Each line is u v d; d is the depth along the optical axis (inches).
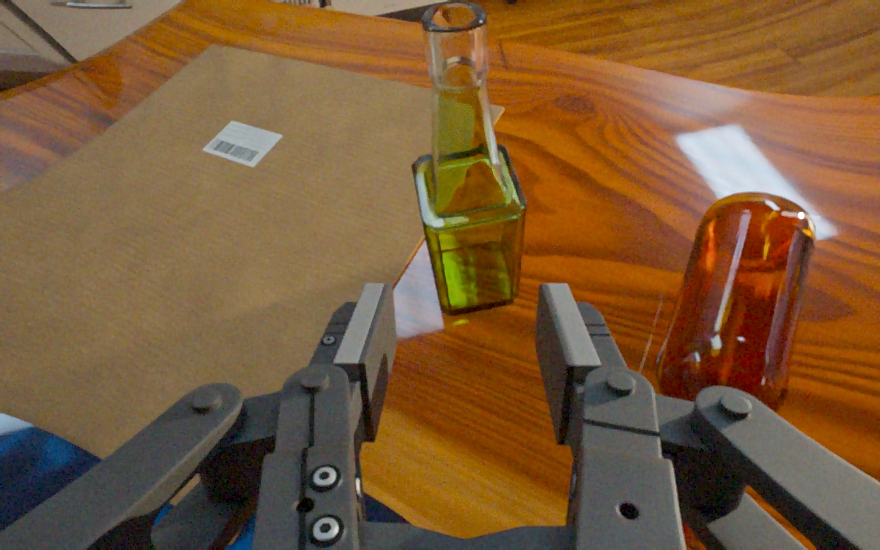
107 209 17.96
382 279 14.90
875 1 68.14
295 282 15.15
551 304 4.38
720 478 3.01
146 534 2.59
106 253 16.68
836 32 66.36
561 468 11.50
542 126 18.36
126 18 67.42
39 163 20.08
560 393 3.82
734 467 2.78
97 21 67.48
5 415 13.75
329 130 19.19
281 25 24.82
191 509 3.28
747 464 2.68
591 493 2.28
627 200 15.93
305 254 15.75
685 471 3.09
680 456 3.06
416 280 14.95
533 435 12.01
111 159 19.67
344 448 2.59
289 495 2.31
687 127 17.63
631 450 2.76
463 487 11.48
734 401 3.00
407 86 20.32
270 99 20.80
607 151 17.29
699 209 15.45
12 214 18.16
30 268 16.58
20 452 13.10
